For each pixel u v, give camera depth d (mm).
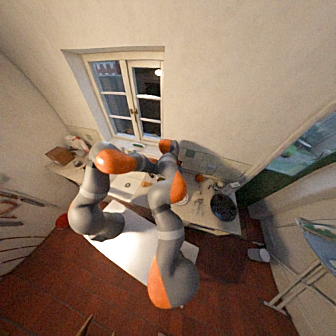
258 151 742
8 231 887
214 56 424
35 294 883
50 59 612
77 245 1211
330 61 339
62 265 1038
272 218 1428
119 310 854
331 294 758
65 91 793
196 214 864
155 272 325
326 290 774
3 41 627
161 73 672
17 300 866
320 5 289
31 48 598
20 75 749
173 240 362
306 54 337
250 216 1699
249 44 356
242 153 805
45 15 467
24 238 1001
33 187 999
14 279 942
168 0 334
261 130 620
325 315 775
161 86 742
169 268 326
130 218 828
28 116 836
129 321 814
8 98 725
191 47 421
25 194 942
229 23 333
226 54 404
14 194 867
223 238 1448
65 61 598
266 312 901
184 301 279
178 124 785
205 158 966
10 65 711
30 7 469
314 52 332
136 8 366
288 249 1052
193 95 598
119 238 714
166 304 274
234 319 858
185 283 303
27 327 789
